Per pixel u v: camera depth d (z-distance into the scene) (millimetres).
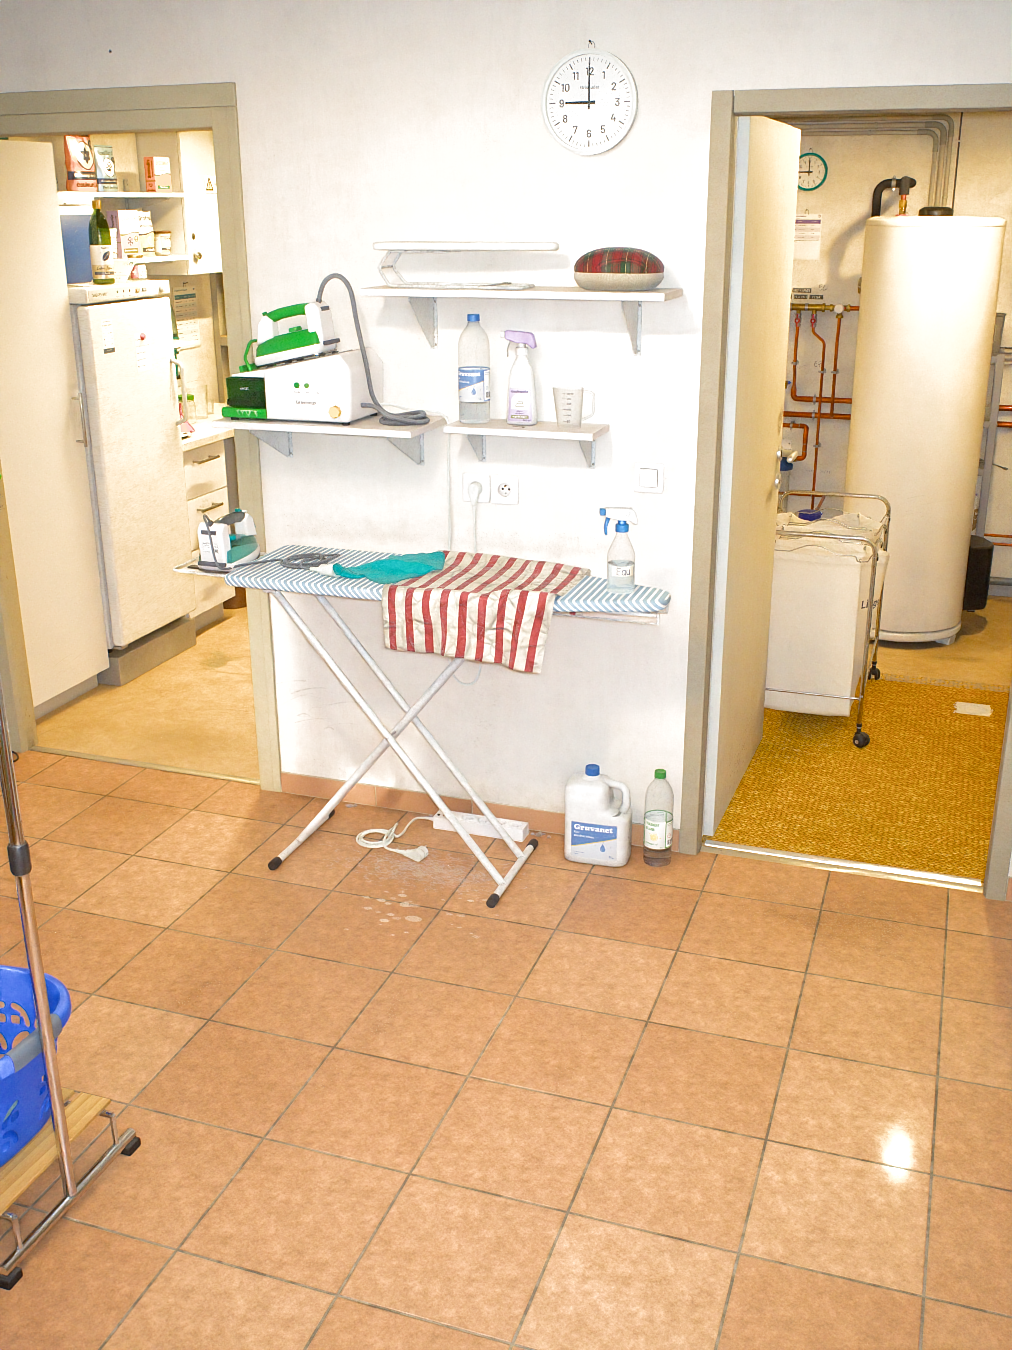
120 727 4852
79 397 4814
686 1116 2767
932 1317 2256
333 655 4083
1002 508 6294
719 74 3184
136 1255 2400
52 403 4731
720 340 3379
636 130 3289
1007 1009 3126
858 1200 2527
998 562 6380
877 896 3643
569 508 3673
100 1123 2750
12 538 4607
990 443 5908
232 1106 2803
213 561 3611
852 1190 2553
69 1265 2377
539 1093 2842
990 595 6436
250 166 3656
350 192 3585
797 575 4564
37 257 4569
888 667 5442
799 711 4723
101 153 5455
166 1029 3067
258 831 4041
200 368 6598
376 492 3853
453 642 3342
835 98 3108
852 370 6317
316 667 4118
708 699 3758
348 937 3453
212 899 3645
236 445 3945
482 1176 2598
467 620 3338
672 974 3280
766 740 4695
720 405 3449
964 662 5498
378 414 3739
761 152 3479
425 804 4138
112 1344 2209
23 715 4608
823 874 3765
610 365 3504
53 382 4724
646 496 3588
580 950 3388
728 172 3241
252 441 3918
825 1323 2246
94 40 3687
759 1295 2306
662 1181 2581
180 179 5882
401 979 3264
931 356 5237
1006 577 6391
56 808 4200
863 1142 2685
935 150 5866
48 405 4712
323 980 3261
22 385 4569
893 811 4141
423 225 3548
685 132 3253
